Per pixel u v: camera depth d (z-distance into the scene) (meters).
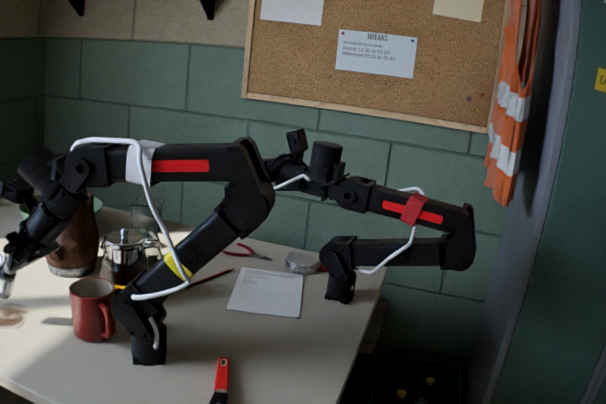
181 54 1.789
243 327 0.965
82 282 0.877
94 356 0.809
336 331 0.986
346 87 1.635
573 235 1.102
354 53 1.597
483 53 1.482
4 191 0.758
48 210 0.756
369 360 1.883
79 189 0.731
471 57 1.496
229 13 1.700
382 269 1.302
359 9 1.557
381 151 1.673
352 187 1.026
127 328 0.774
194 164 0.703
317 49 1.629
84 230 1.050
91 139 0.739
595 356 1.151
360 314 1.061
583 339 1.151
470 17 1.463
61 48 1.934
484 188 1.603
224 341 0.910
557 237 1.115
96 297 0.822
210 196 1.899
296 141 1.058
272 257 1.306
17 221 1.330
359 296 1.142
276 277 1.187
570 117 1.041
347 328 1.001
